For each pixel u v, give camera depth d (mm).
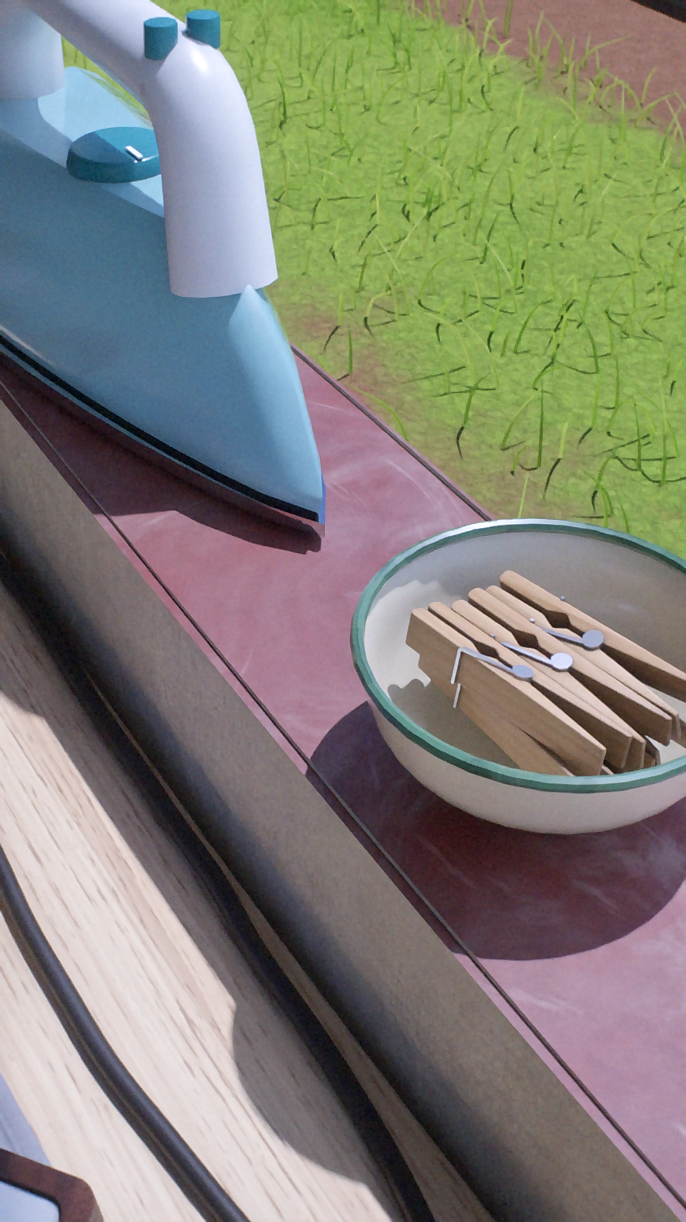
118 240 569
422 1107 460
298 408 530
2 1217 376
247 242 534
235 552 540
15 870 519
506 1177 423
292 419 532
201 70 520
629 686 426
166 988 482
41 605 619
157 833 534
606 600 481
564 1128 386
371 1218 419
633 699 423
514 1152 415
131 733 601
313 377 632
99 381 586
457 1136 444
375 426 604
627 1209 368
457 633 442
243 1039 468
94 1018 472
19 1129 435
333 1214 420
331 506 562
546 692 426
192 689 528
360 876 451
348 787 453
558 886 424
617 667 431
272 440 538
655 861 432
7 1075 454
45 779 553
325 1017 475
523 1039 392
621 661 438
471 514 560
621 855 434
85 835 532
